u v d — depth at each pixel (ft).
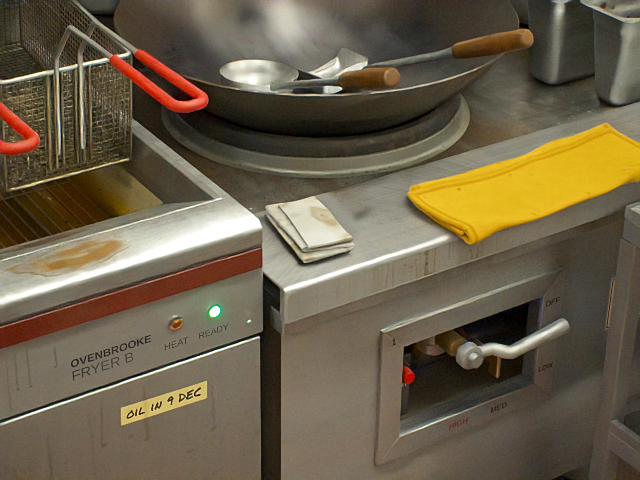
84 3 7.258
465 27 7.222
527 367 6.765
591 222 6.378
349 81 6.083
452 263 5.932
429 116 6.686
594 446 6.892
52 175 5.892
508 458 6.918
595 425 7.195
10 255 5.228
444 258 5.893
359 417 6.218
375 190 6.192
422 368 6.862
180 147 6.705
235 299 5.504
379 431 6.297
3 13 6.767
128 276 5.164
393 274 5.771
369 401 6.210
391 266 5.746
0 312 4.932
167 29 7.184
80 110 5.777
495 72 7.512
